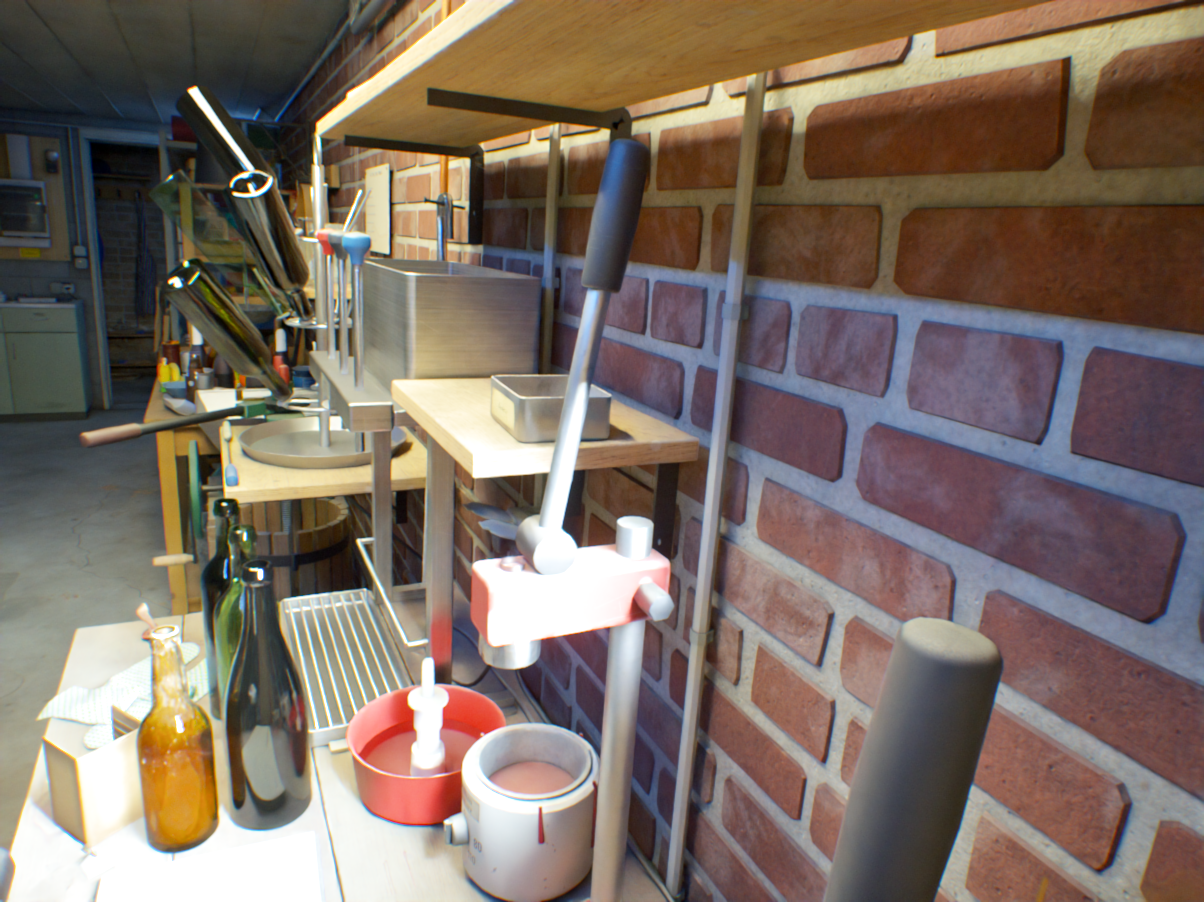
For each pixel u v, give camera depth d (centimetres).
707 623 74.0
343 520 209.1
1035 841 46.2
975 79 46.3
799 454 62.8
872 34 45.6
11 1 250.6
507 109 76.6
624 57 55.8
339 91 257.6
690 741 77.1
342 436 172.1
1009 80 44.4
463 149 124.5
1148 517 39.1
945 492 50.2
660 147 78.9
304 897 76.4
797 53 51.3
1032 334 44.6
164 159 435.8
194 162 363.0
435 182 156.2
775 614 66.7
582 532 102.3
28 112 540.4
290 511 209.0
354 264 94.1
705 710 77.7
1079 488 42.3
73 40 306.7
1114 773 41.7
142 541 370.1
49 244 560.6
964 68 47.5
